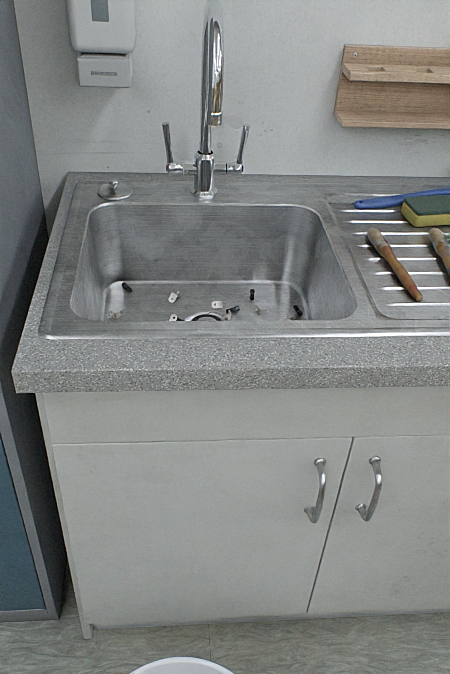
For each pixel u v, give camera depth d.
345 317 0.991
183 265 1.253
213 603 1.278
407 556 1.219
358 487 1.065
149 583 1.211
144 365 0.811
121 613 1.276
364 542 1.175
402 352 0.859
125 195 1.179
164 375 0.814
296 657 1.410
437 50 1.160
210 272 1.267
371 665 1.404
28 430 1.148
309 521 1.118
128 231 1.201
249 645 1.426
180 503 1.056
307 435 0.970
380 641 1.448
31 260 1.187
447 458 1.033
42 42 1.115
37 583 1.327
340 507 1.098
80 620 1.365
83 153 1.250
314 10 1.115
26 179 1.151
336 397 0.921
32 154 1.205
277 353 0.844
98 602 1.242
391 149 1.293
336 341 0.871
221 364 0.820
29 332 0.853
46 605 1.386
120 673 1.364
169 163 1.168
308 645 1.432
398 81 1.131
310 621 1.477
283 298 1.248
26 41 1.112
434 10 1.130
